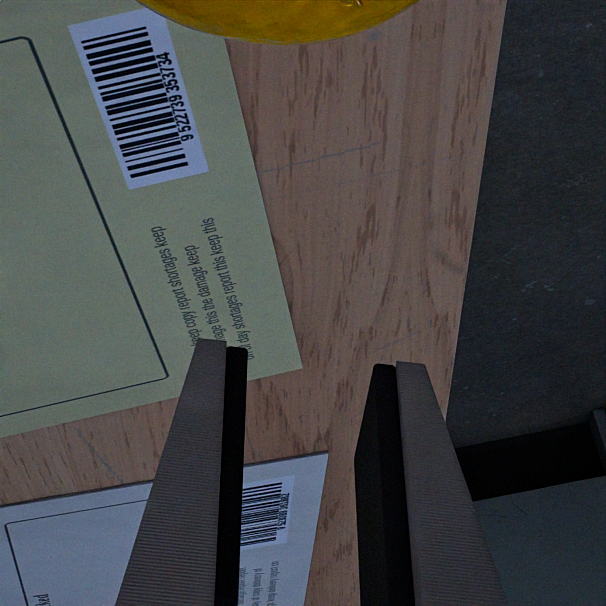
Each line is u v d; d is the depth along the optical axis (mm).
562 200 1993
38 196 421
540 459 2595
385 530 132
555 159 1907
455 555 128
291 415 571
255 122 414
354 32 280
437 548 128
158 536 124
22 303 465
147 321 489
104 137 404
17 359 493
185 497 129
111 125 400
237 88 400
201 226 449
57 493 588
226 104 402
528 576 2438
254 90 402
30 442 548
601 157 1924
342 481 633
